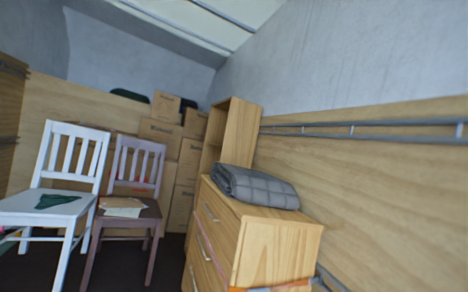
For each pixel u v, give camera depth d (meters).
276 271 0.882
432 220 0.658
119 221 1.443
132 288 1.509
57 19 2.685
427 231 0.664
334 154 0.990
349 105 0.969
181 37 2.690
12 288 1.372
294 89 1.365
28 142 2.283
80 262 1.662
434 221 0.654
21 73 2.159
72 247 1.456
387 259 0.741
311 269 0.947
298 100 1.307
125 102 2.530
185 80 3.587
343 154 0.947
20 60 2.128
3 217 1.248
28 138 2.279
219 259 0.954
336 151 0.983
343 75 1.031
